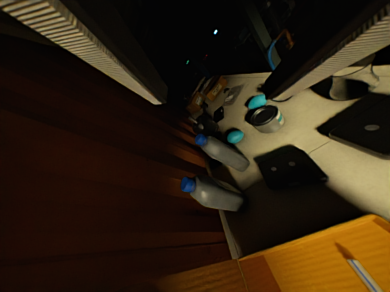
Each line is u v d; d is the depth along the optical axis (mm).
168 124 876
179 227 338
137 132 563
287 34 666
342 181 189
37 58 510
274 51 930
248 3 732
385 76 202
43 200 228
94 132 427
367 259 143
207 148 289
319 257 173
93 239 212
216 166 483
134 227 269
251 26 826
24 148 255
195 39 7349
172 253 273
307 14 1583
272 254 218
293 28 1701
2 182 213
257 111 366
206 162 575
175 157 648
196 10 6501
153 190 399
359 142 177
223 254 355
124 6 829
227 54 4151
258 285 171
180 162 642
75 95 468
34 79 398
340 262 157
